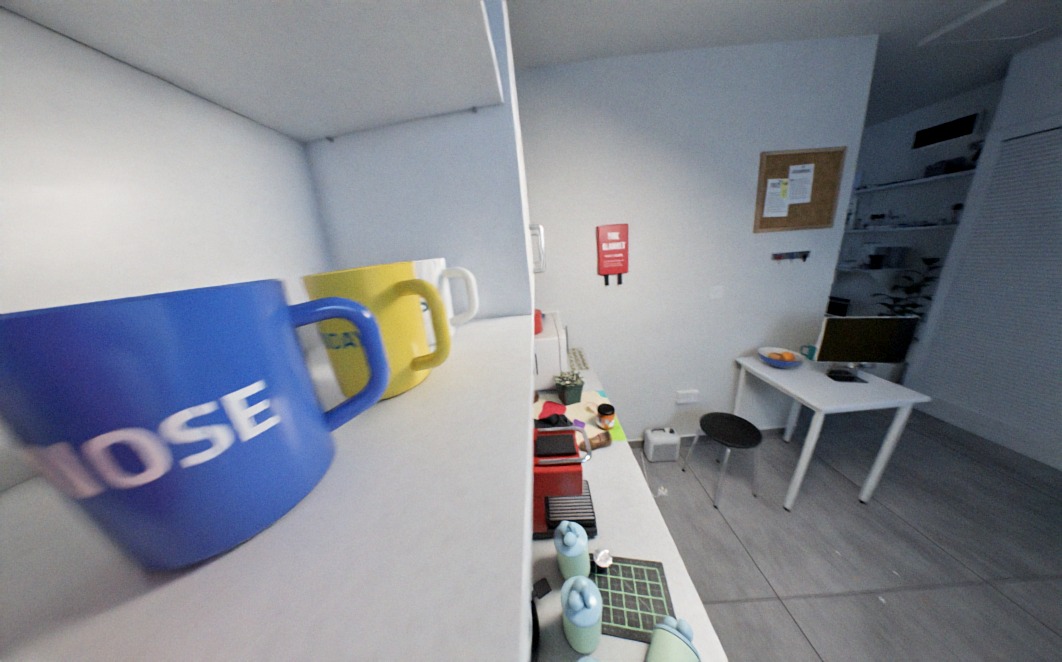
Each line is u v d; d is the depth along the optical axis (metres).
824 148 1.233
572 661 0.369
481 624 0.061
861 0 0.909
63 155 0.140
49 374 0.053
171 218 0.192
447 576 0.072
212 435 0.074
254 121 0.262
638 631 0.392
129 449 0.062
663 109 1.266
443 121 0.313
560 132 1.337
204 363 0.072
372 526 0.090
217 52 0.172
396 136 0.321
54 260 0.136
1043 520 1.006
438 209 0.345
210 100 0.218
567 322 1.645
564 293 1.593
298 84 0.220
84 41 0.145
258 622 0.063
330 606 0.066
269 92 0.223
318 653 0.057
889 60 1.273
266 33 0.165
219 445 0.076
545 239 1.509
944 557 0.961
